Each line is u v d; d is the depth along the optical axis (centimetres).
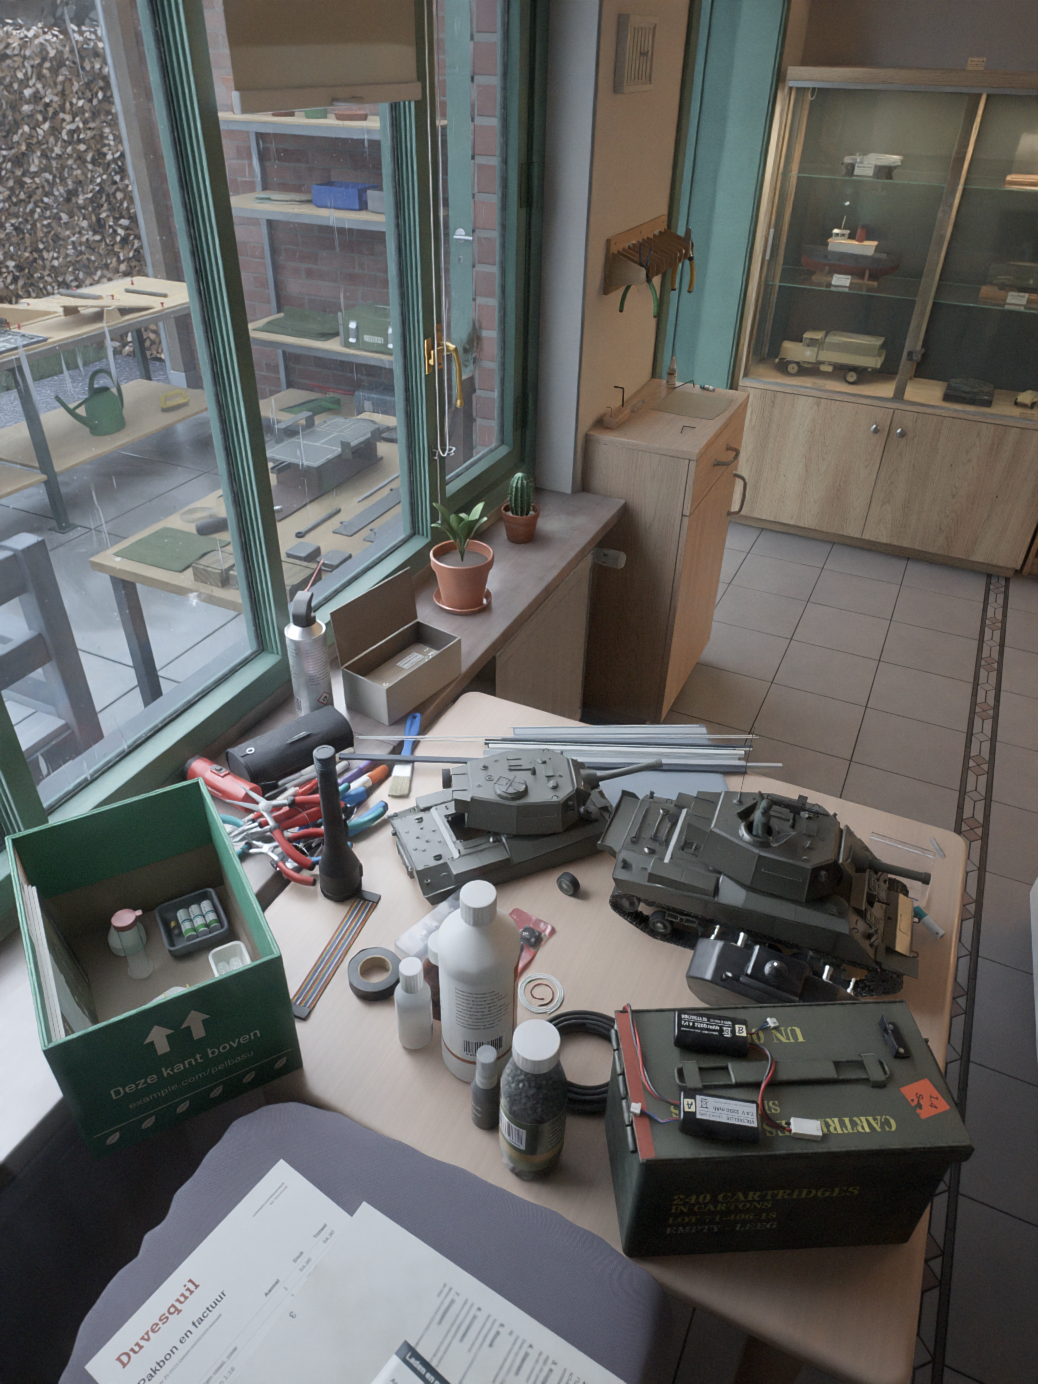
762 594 354.5
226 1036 98.0
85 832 113.6
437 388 179.5
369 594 161.8
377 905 127.5
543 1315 78.3
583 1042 110.6
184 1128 135.5
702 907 116.1
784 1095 85.1
